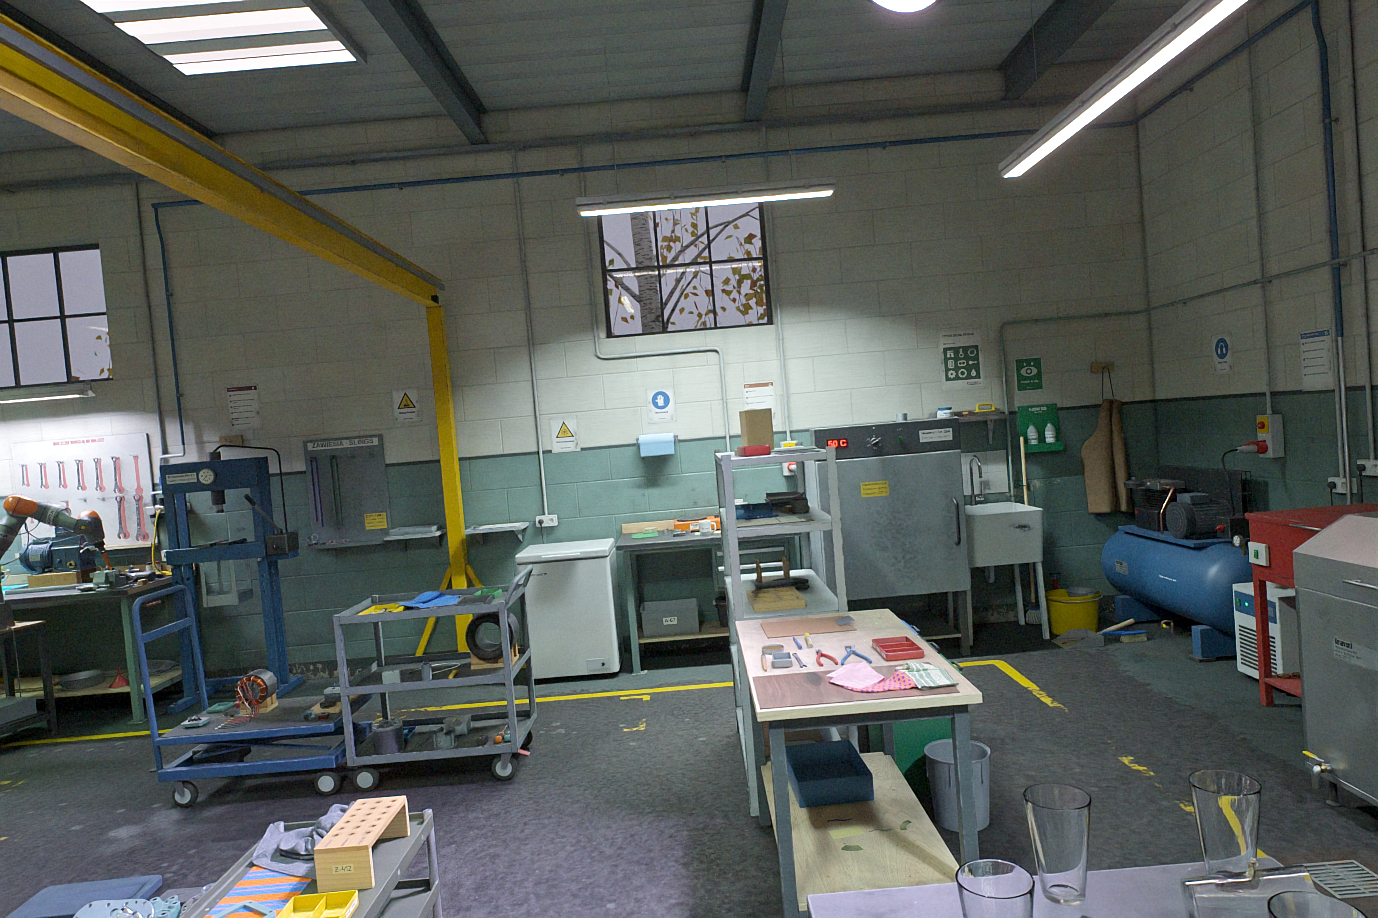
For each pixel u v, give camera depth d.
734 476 6.128
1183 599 4.990
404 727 4.404
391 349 6.092
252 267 6.070
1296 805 3.159
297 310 6.081
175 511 5.763
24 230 6.057
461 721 4.295
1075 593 5.678
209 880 3.284
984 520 5.531
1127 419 6.120
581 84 5.707
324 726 3.967
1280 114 4.635
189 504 6.117
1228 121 5.066
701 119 6.040
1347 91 4.170
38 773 4.661
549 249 6.070
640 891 2.945
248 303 6.078
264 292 6.076
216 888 2.103
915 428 5.299
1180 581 4.998
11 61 2.242
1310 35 4.376
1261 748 3.675
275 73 5.167
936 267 6.080
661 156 6.049
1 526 5.247
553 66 5.392
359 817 2.219
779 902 2.806
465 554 6.026
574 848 3.295
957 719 2.317
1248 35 4.789
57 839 3.778
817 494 5.373
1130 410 6.118
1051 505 6.140
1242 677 4.582
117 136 2.650
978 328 6.093
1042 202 6.065
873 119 6.038
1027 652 5.367
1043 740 3.959
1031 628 5.925
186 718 5.465
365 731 4.363
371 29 4.736
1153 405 6.117
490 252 6.069
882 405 6.113
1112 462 6.049
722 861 3.102
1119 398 6.115
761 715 2.285
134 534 6.116
